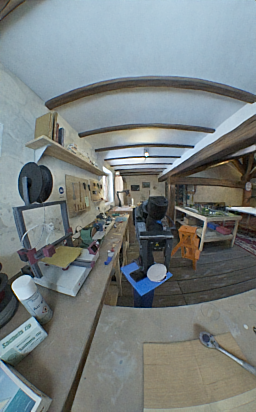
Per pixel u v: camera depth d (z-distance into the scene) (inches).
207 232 75.51
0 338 4.46
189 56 9.62
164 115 32.26
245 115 18.28
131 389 3.10
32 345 5.08
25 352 4.21
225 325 6.70
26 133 17.71
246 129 19.60
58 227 33.36
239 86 12.08
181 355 5.24
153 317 10.23
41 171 14.15
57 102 20.72
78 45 7.99
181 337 7.09
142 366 4.90
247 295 9.02
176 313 10.23
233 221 127.92
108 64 13.07
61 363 4.54
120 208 103.25
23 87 12.30
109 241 35.51
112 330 8.77
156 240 10.51
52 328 7.89
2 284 8.29
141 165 115.17
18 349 3.85
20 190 14.05
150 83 17.78
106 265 22.51
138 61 12.51
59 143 24.31
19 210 11.62
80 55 10.06
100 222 42.17
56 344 6.21
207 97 19.51
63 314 10.13
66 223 24.05
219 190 169.52
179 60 11.04
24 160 18.96
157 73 15.27
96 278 18.24
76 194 44.89
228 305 8.94
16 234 17.54
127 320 10.10
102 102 25.58
